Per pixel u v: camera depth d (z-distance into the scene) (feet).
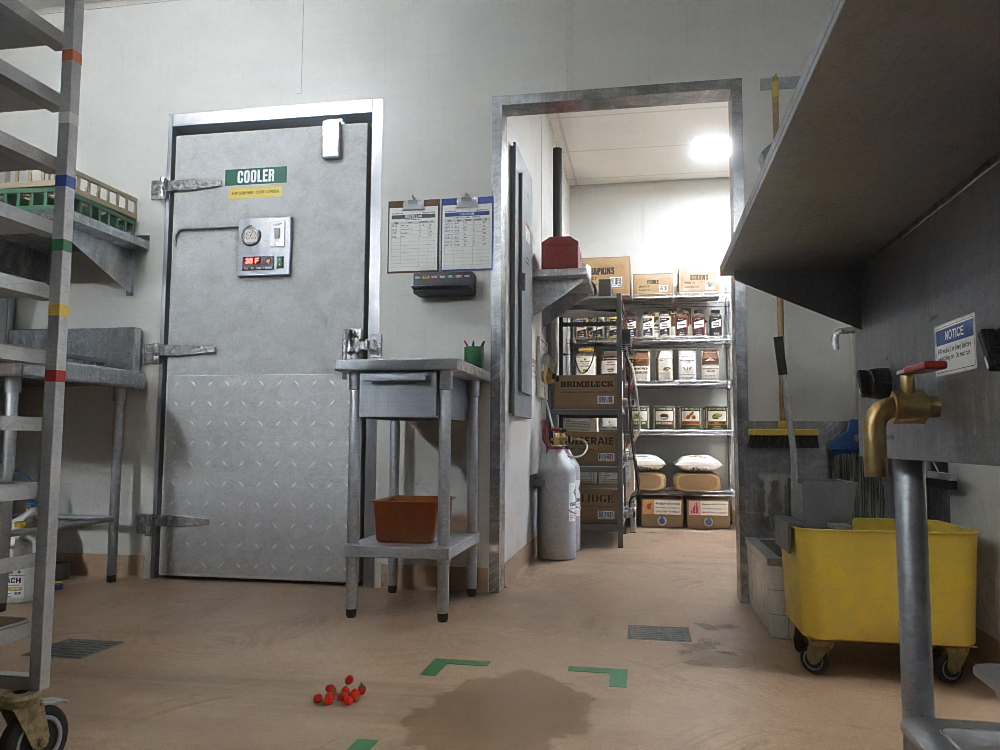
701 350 19.134
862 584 6.784
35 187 10.426
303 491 11.174
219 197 11.802
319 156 11.561
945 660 6.703
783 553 7.745
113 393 11.368
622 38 10.880
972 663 7.326
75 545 11.762
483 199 11.034
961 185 2.388
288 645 7.817
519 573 12.094
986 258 2.218
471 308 10.955
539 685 6.590
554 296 13.916
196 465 11.506
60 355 4.905
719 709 6.026
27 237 11.251
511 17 11.199
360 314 11.244
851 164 2.222
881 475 2.580
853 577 6.799
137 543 11.581
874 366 3.309
